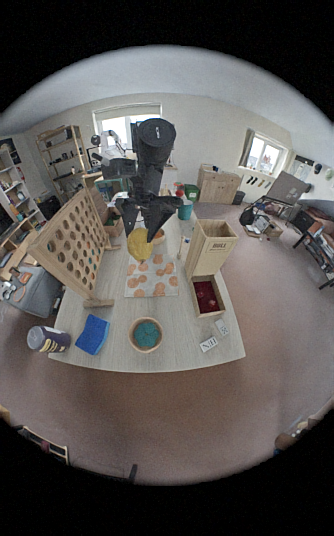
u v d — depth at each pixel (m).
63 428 0.337
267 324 0.925
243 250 1.549
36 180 1.651
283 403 0.431
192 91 0.833
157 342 0.279
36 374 0.579
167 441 0.393
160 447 0.356
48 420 0.339
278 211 2.292
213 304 0.327
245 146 1.543
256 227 1.845
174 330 0.302
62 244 0.195
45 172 1.696
